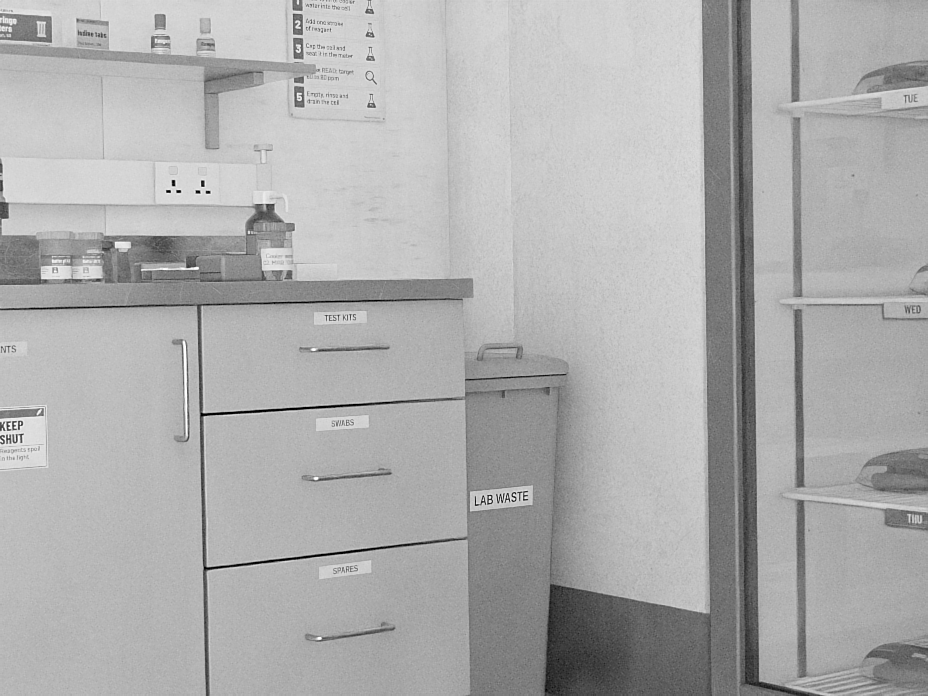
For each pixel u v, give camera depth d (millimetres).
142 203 3703
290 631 3185
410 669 3338
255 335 3135
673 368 3633
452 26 4184
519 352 3729
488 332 4113
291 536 3184
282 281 3142
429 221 4183
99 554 2968
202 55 3659
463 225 4175
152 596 3026
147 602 3021
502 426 3708
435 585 3369
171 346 3040
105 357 2969
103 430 2969
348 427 3250
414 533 3339
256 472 3140
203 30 3665
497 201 4071
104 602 2975
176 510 3050
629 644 3761
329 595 3232
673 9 3599
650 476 3697
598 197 3797
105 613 2976
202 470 3089
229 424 3107
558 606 3941
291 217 3965
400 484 3319
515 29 3999
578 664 3894
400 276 4138
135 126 3741
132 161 3688
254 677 3144
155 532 3027
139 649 3013
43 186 3575
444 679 3385
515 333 4035
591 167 3812
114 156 3714
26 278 3589
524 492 3751
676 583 3646
